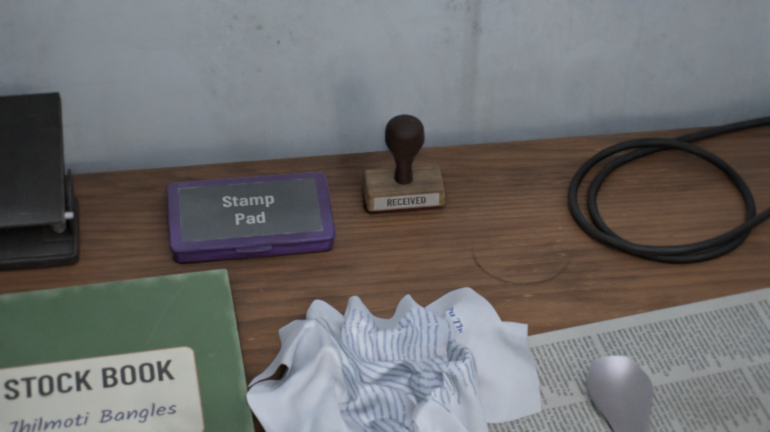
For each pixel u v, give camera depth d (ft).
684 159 4.007
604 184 3.938
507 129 4.120
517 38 3.947
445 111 4.061
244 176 3.949
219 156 4.063
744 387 3.471
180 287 3.561
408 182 3.838
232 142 4.040
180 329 3.471
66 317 3.494
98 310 3.509
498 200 3.894
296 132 4.045
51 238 3.707
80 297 3.537
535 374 3.366
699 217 3.857
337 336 3.528
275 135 4.043
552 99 4.078
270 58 3.896
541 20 3.923
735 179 3.924
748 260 3.753
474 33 3.923
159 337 3.454
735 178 3.924
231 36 3.843
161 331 3.467
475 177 3.953
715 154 4.022
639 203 3.890
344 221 3.837
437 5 3.859
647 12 3.946
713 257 3.744
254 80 3.931
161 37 3.821
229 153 4.061
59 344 3.437
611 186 3.933
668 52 4.030
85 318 3.492
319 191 3.838
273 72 3.923
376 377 3.398
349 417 3.384
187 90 3.925
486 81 4.018
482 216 3.853
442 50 3.943
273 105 3.985
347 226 3.825
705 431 3.383
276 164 3.981
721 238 3.743
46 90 3.876
